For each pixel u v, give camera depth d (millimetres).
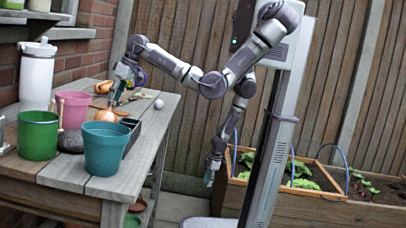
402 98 2367
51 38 1265
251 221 1493
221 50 2307
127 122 1032
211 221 1725
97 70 2081
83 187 669
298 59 1336
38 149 712
